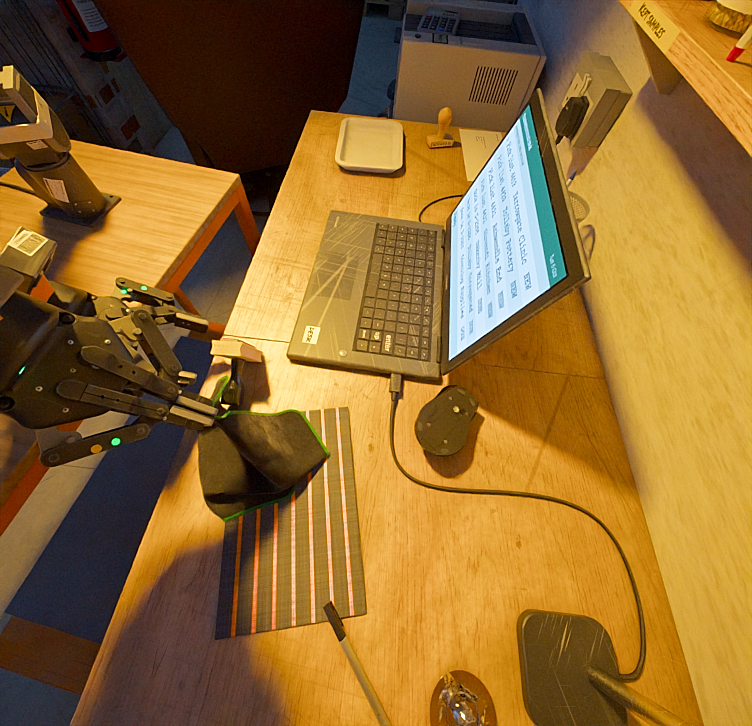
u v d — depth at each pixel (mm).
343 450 396
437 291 511
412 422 421
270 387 434
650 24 312
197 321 392
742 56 251
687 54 267
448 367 413
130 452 842
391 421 413
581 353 488
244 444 310
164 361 254
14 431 354
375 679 299
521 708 294
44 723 768
